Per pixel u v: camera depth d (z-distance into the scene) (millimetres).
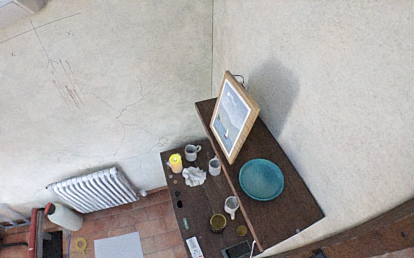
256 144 583
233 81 458
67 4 557
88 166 1273
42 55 647
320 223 450
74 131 1007
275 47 475
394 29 184
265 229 414
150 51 848
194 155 1282
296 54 408
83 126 1008
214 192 1170
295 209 442
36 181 1179
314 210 436
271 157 551
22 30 536
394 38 189
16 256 1269
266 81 568
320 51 337
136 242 1544
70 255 1390
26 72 659
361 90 272
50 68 703
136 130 1189
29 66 648
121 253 1465
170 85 1034
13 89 676
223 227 911
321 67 348
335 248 295
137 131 1198
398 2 163
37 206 1416
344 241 271
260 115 664
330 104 352
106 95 928
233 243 959
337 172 369
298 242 578
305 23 349
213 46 928
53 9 545
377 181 269
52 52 660
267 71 547
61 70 734
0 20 382
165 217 1720
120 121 1088
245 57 652
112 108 1001
